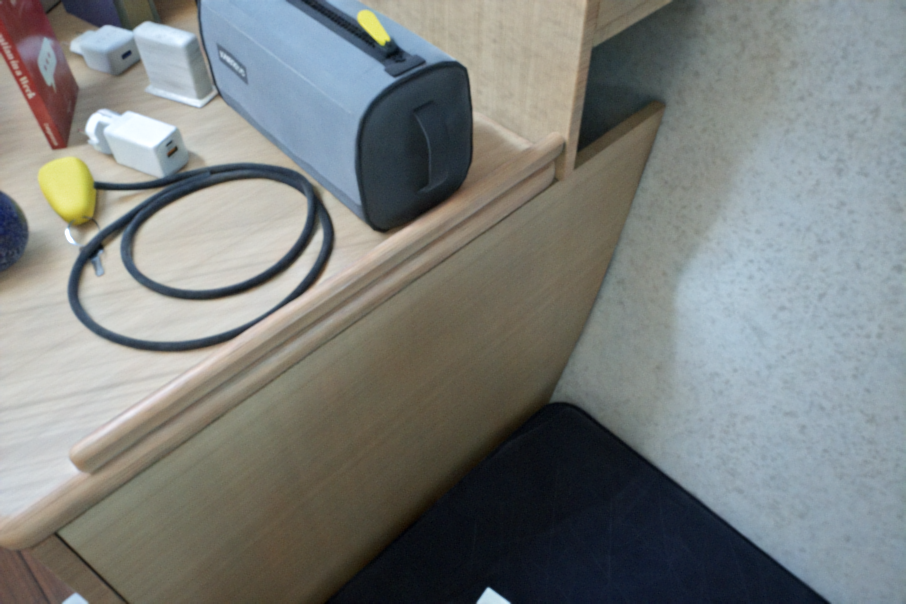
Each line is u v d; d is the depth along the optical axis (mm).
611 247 831
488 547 770
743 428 801
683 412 849
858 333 676
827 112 622
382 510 779
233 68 588
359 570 827
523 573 748
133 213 575
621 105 770
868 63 584
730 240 737
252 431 526
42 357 490
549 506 799
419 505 849
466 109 543
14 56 571
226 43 580
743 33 648
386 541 837
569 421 878
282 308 489
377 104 481
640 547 767
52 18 794
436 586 743
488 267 646
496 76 637
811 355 720
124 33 714
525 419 952
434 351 661
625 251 842
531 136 646
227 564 607
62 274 540
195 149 638
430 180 529
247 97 596
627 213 809
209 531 559
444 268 592
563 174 642
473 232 586
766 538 814
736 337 776
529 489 816
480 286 655
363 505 736
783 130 655
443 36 660
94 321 502
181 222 576
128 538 492
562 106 597
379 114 483
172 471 486
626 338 879
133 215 575
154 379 477
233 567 617
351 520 736
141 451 449
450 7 632
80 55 743
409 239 533
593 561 756
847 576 759
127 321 510
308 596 764
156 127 598
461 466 877
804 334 717
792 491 779
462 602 730
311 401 560
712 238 751
